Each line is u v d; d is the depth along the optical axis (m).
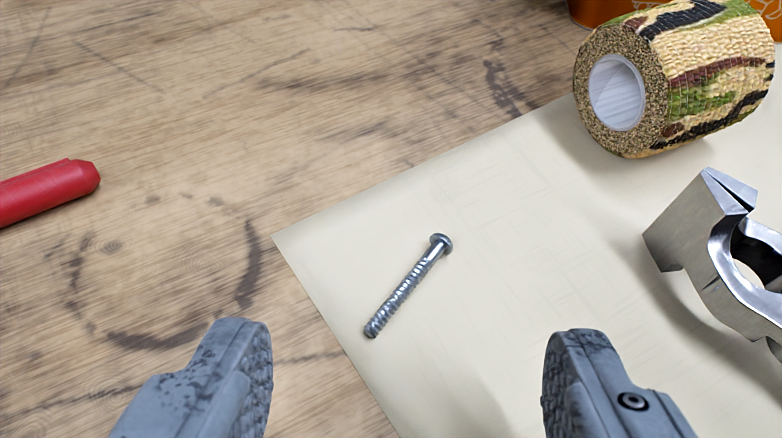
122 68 0.226
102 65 0.226
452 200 0.198
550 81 0.239
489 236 0.191
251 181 0.197
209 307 0.169
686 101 0.180
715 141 0.225
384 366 0.162
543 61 0.247
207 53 0.234
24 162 0.195
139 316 0.166
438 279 0.180
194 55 0.233
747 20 0.188
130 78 0.223
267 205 0.192
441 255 0.185
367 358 0.163
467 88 0.233
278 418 0.152
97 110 0.212
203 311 0.168
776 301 0.157
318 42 0.243
